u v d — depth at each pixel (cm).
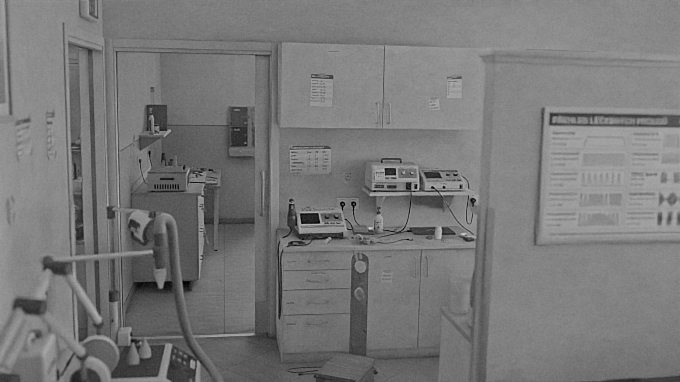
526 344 274.3
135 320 540.0
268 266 506.5
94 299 478.5
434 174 494.5
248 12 475.3
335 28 486.6
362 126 467.4
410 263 459.5
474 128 480.7
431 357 478.1
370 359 417.6
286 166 494.9
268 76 488.7
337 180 502.6
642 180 271.6
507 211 264.8
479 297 271.9
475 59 473.7
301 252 446.1
